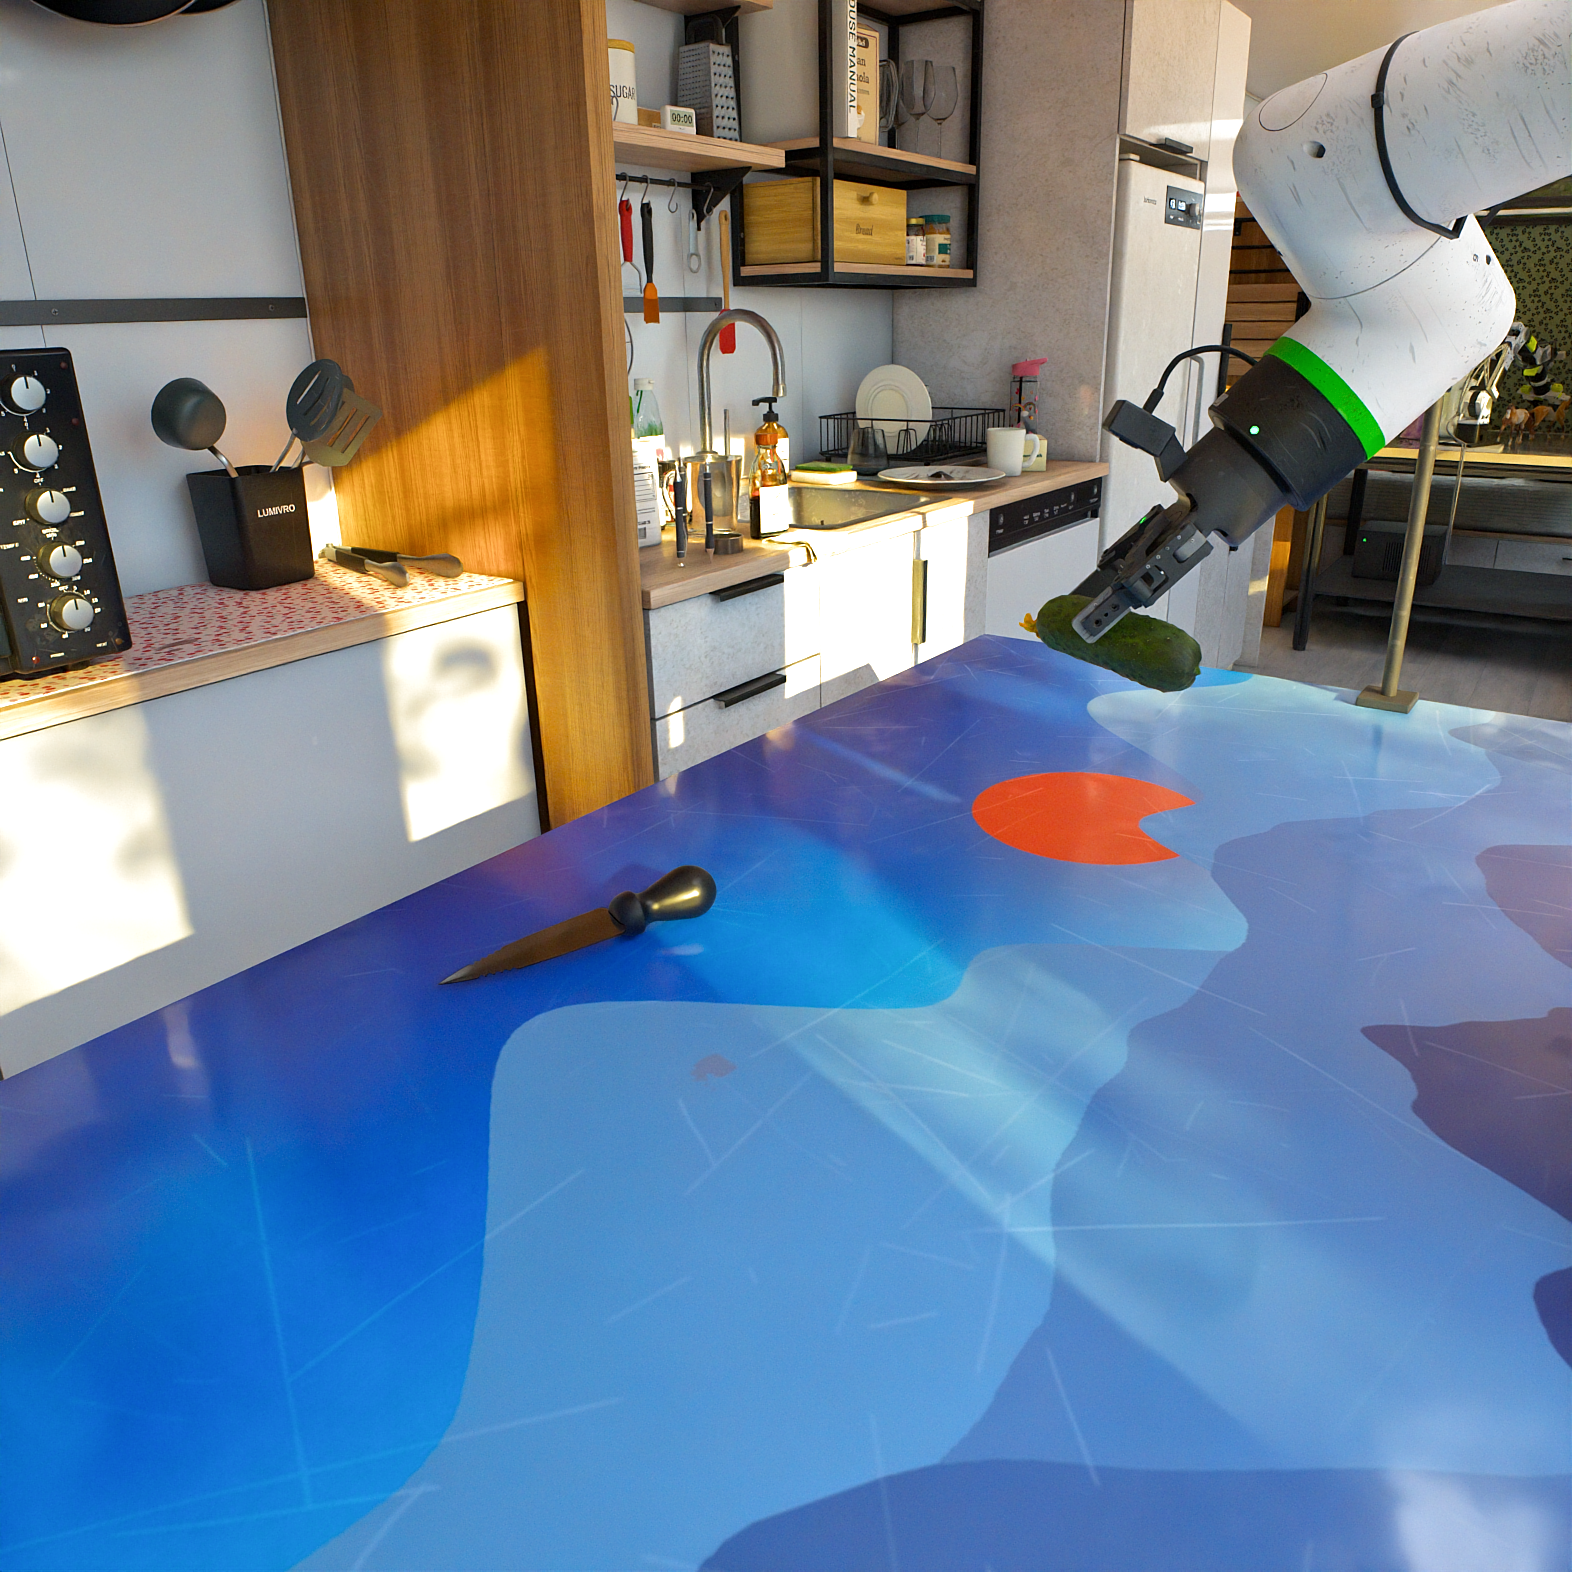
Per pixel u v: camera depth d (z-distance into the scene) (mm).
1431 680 4198
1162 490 3079
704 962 864
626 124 1849
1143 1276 570
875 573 1967
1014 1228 603
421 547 1666
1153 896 948
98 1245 599
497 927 920
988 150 2652
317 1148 672
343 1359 531
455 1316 555
